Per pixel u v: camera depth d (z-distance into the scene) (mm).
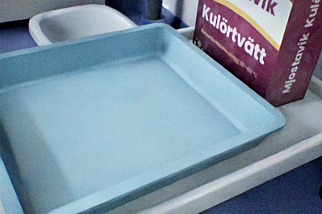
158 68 527
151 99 471
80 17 820
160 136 419
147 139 414
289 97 487
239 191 380
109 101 460
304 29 423
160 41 552
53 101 451
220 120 450
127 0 1022
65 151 389
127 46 529
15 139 397
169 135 422
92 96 465
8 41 810
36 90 465
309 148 411
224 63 518
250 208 521
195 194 345
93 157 386
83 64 503
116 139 410
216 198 363
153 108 457
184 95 483
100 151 394
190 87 498
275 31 421
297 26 415
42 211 331
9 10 802
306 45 441
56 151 388
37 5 827
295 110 485
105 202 300
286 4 398
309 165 596
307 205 534
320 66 549
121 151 396
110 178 367
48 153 385
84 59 501
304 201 539
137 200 354
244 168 376
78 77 494
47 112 434
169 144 411
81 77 494
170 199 338
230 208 518
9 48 789
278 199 538
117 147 400
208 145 415
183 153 402
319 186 564
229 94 453
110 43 513
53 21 789
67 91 468
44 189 350
